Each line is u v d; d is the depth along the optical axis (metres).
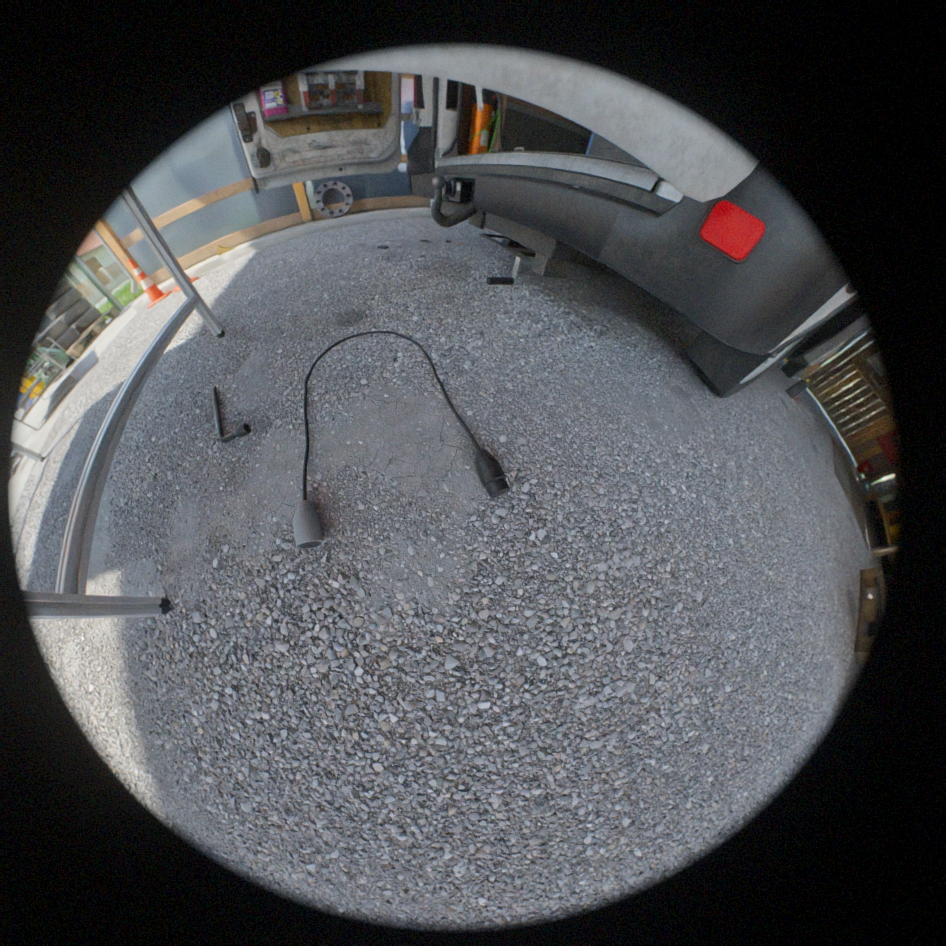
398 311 0.700
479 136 0.516
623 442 0.536
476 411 0.532
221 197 0.829
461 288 0.814
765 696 0.251
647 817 0.171
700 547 0.433
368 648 0.330
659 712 0.283
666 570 0.413
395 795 0.220
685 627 0.355
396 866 0.139
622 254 0.231
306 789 0.198
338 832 0.165
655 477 0.499
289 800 0.179
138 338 0.758
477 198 0.432
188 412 0.493
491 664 0.330
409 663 0.328
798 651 0.286
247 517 0.393
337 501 0.426
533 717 0.294
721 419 0.668
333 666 0.305
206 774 0.162
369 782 0.223
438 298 0.768
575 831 0.179
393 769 0.238
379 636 0.335
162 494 0.387
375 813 0.198
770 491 0.550
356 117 0.354
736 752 0.199
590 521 0.445
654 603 0.379
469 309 0.736
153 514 0.360
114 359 0.671
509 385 0.576
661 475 0.507
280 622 0.326
